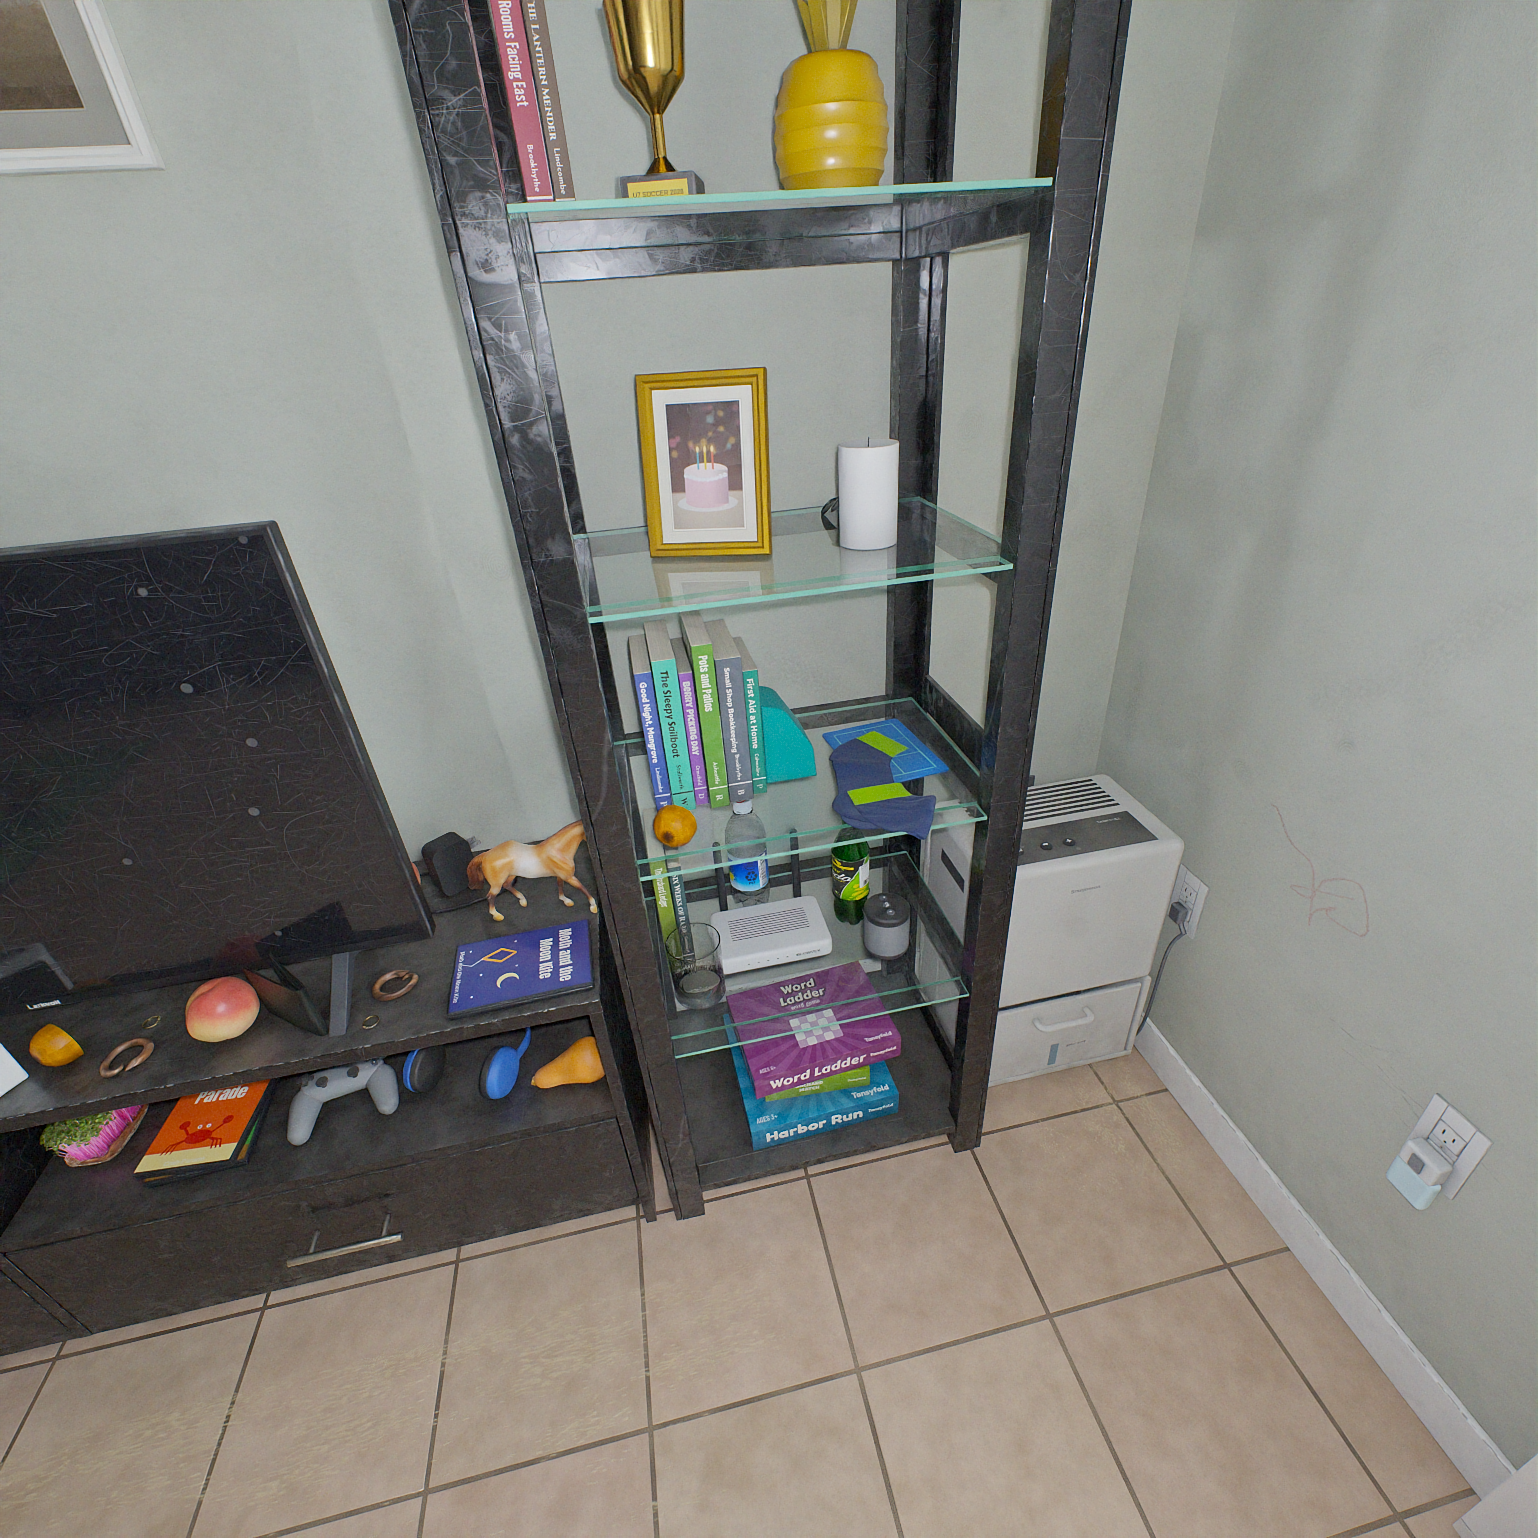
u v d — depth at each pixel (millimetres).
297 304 927
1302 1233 1189
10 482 957
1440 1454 1001
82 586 760
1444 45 755
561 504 703
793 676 1317
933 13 873
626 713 1287
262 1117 1174
